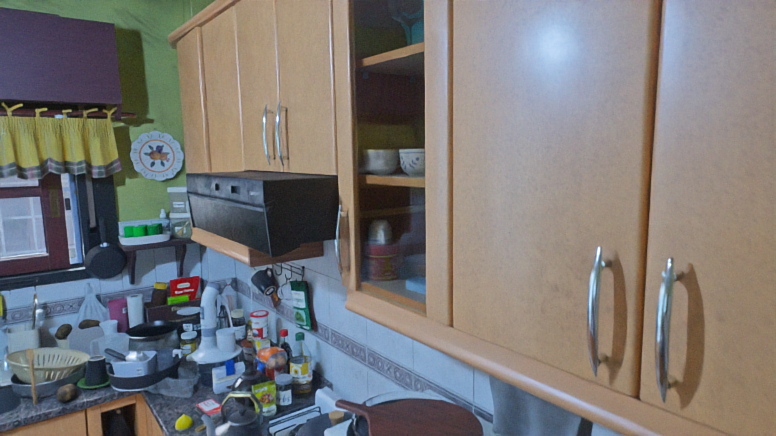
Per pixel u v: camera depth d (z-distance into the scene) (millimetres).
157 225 2458
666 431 655
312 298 2047
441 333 990
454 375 1400
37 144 2188
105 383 2103
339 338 1899
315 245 1907
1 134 2105
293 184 1171
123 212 2516
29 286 2306
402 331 1081
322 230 1228
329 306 1939
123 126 2478
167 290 2668
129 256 2469
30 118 2150
